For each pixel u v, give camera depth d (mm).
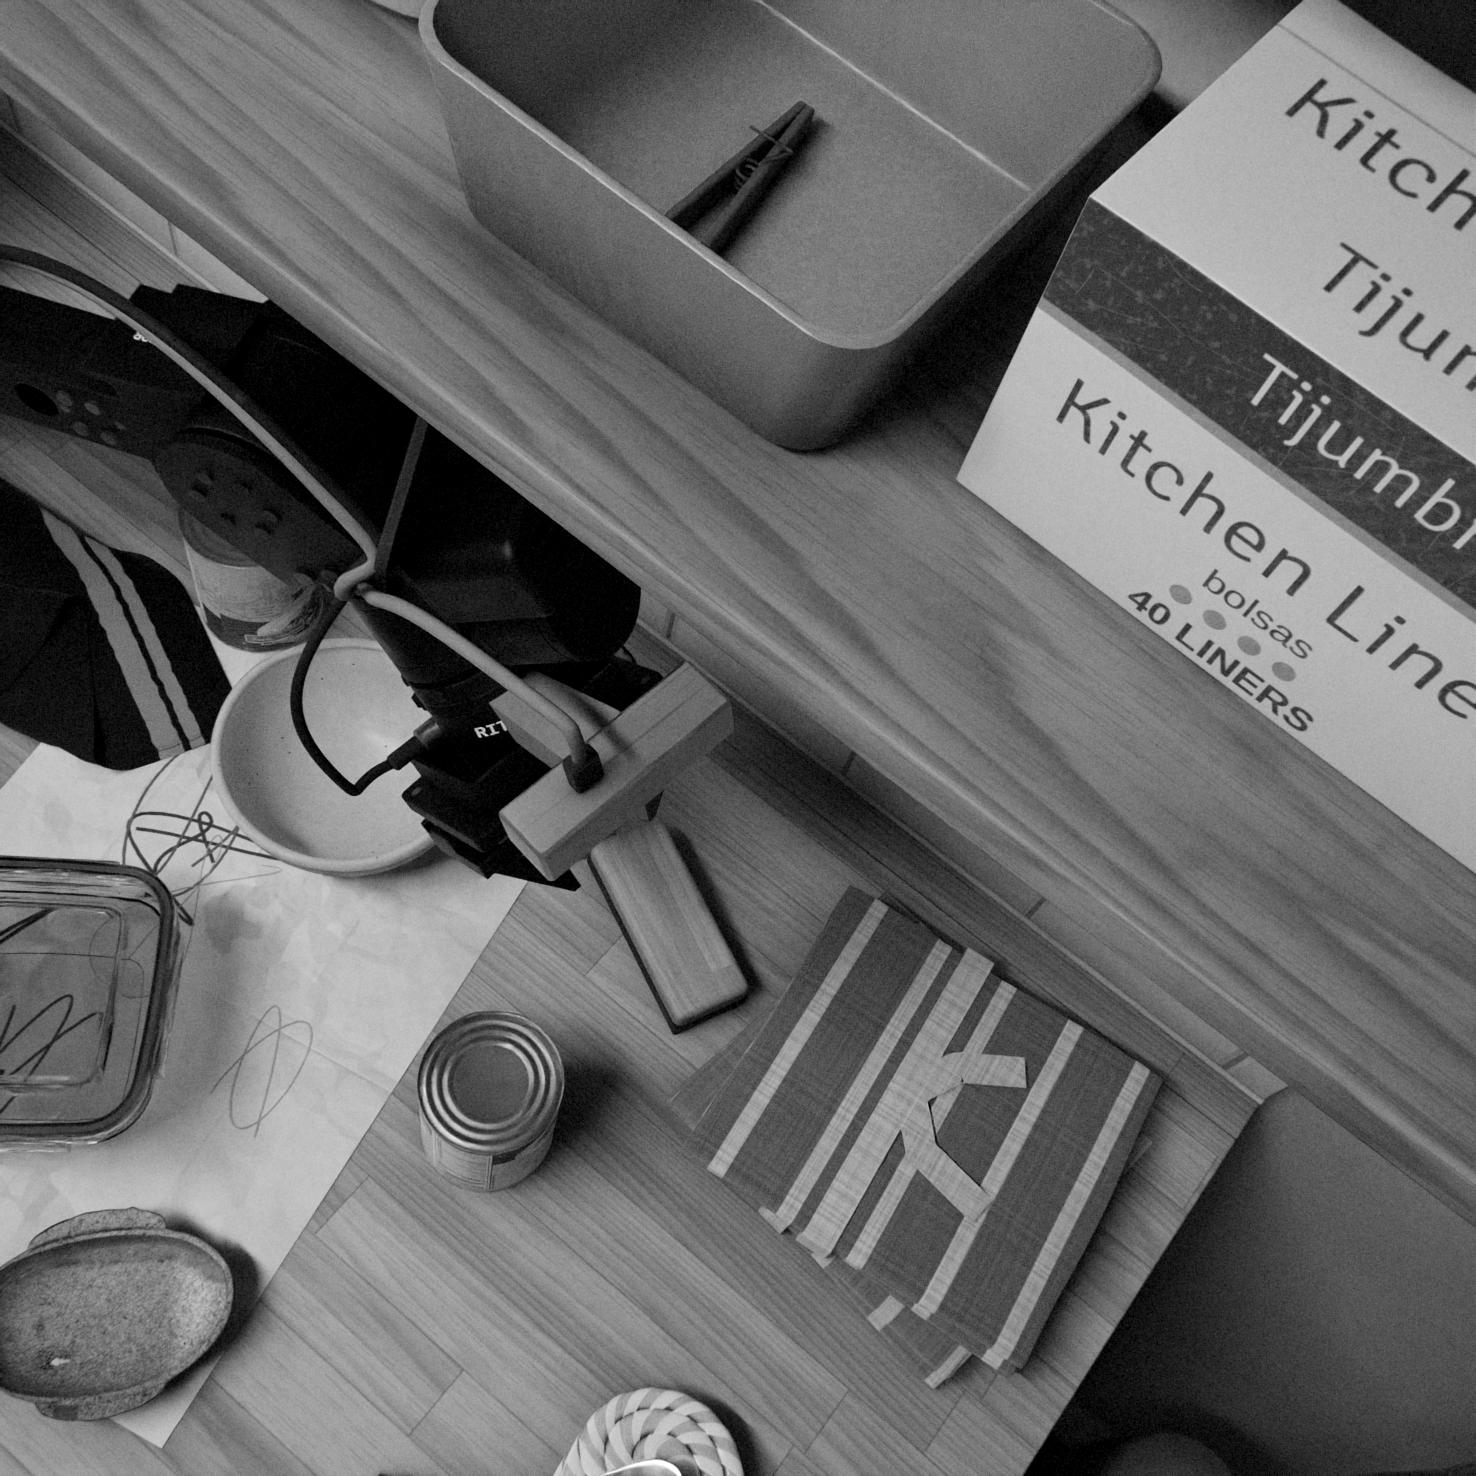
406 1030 960
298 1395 871
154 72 538
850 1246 899
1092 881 463
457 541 570
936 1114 939
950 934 1039
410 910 992
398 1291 899
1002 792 471
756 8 585
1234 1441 1496
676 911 986
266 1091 934
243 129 534
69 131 540
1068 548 502
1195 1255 1268
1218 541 459
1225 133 426
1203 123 426
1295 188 421
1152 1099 964
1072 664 493
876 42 569
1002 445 491
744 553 493
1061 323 443
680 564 488
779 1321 922
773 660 484
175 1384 864
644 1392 865
